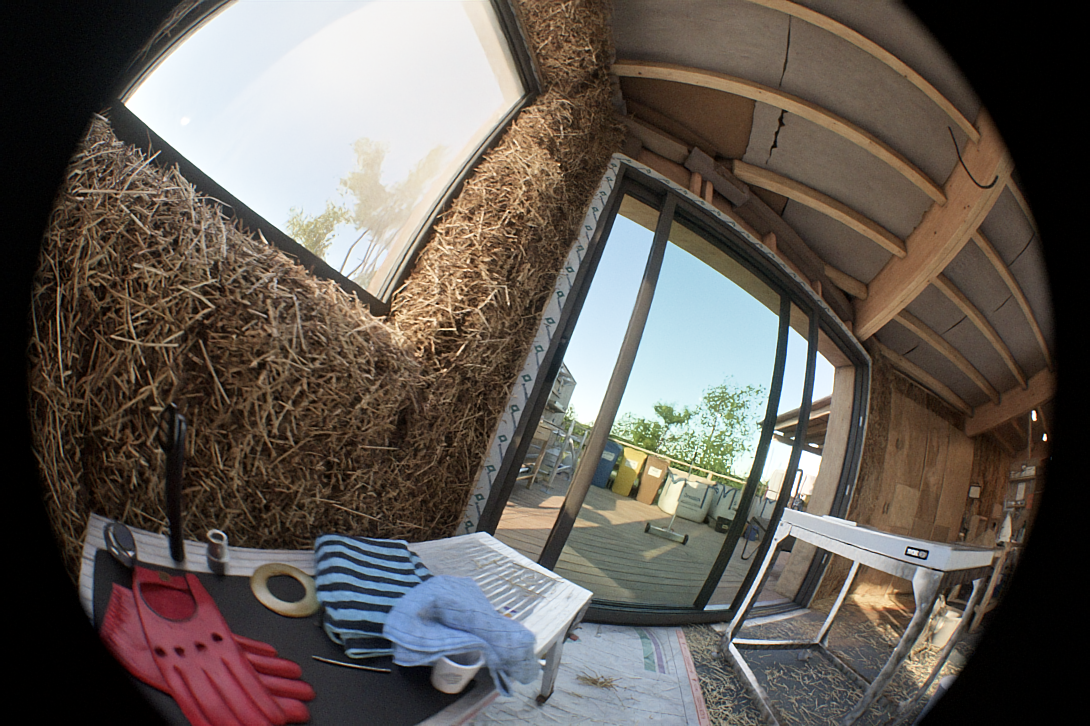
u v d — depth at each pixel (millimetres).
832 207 1128
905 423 1564
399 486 781
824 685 348
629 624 1068
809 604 1259
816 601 1309
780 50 541
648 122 1424
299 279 437
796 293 1469
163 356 166
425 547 473
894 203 760
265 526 380
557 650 486
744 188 1421
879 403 1673
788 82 693
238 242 279
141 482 123
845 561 1393
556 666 509
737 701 460
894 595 973
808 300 1485
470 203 857
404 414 795
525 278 1069
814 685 381
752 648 744
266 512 375
